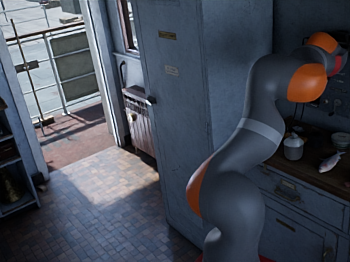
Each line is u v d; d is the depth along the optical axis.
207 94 1.793
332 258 1.638
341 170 1.580
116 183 3.282
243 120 1.092
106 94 3.635
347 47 1.669
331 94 1.684
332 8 1.659
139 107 3.489
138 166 3.498
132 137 3.529
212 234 1.156
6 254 2.637
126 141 3.868
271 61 1.116
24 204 2.997
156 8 1.865
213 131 1.878
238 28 1.769
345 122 1.817
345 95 1.631
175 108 2.069
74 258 2.525
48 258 2.553
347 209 1.474
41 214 3.004
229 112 1.910
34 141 3.272
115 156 3.719
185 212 2.438
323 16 1.706
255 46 1.882
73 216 2.933
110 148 3.883
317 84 1.070
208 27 1.652
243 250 1.049
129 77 3.438
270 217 1.871
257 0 1.792
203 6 1.599
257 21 1.836
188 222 2.461
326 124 1.909
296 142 1.648
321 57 1.230
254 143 1.046
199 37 1.687
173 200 2.520
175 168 2.329
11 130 2.757
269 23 1.895
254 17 1.814
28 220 2.954
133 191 3.144
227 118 1.915
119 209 2.946
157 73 2.084
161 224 2.732
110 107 3.692
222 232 1.041
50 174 3.548
